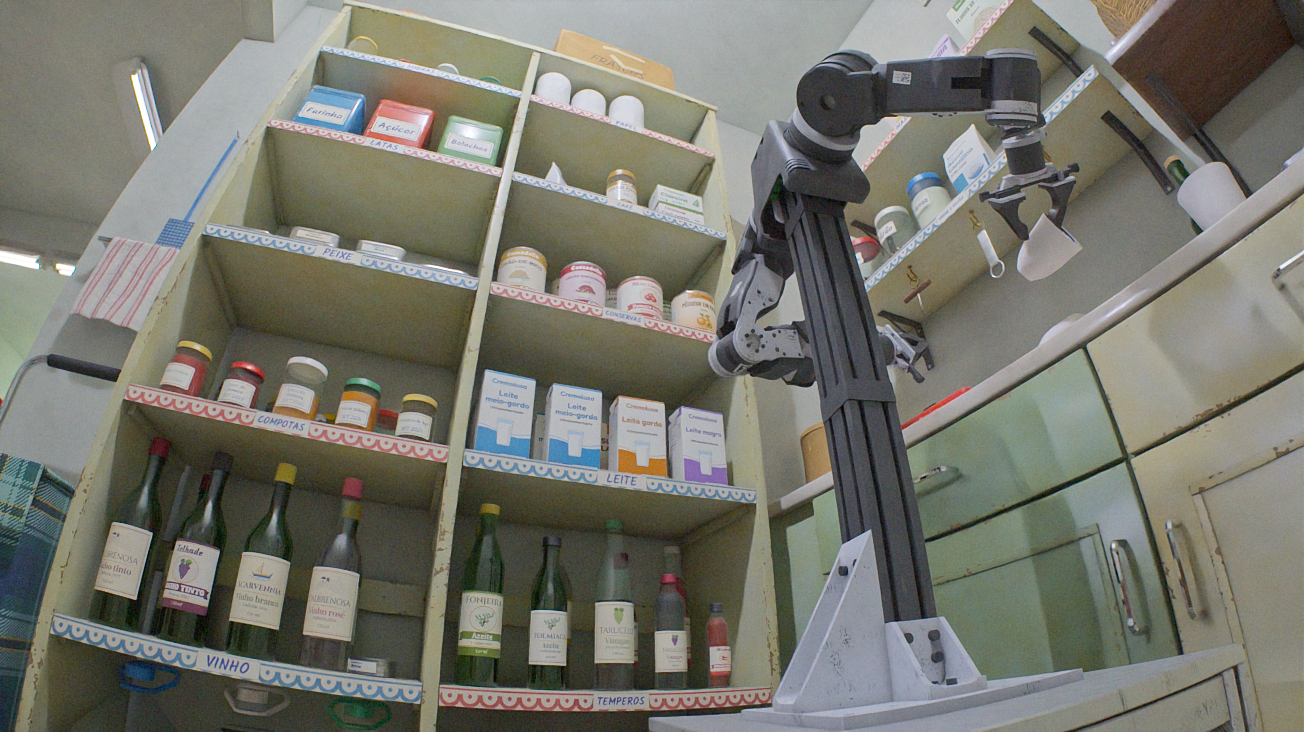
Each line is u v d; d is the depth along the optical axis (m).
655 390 1.384
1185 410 0.468
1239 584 0.374
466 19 1.875
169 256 1.051
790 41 1.973
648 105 1.663
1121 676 0.324
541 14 1.879
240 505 0.966
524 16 1.882
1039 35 0.989
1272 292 0.388
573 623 1.103
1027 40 1.015
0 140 2.064
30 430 0.821
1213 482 0.422
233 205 0.972
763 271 0.867
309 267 0.967
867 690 0.429
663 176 1.613
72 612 0.557
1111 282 0.921
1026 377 0.684
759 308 0.836
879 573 0.486
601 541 1.237
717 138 1.605
